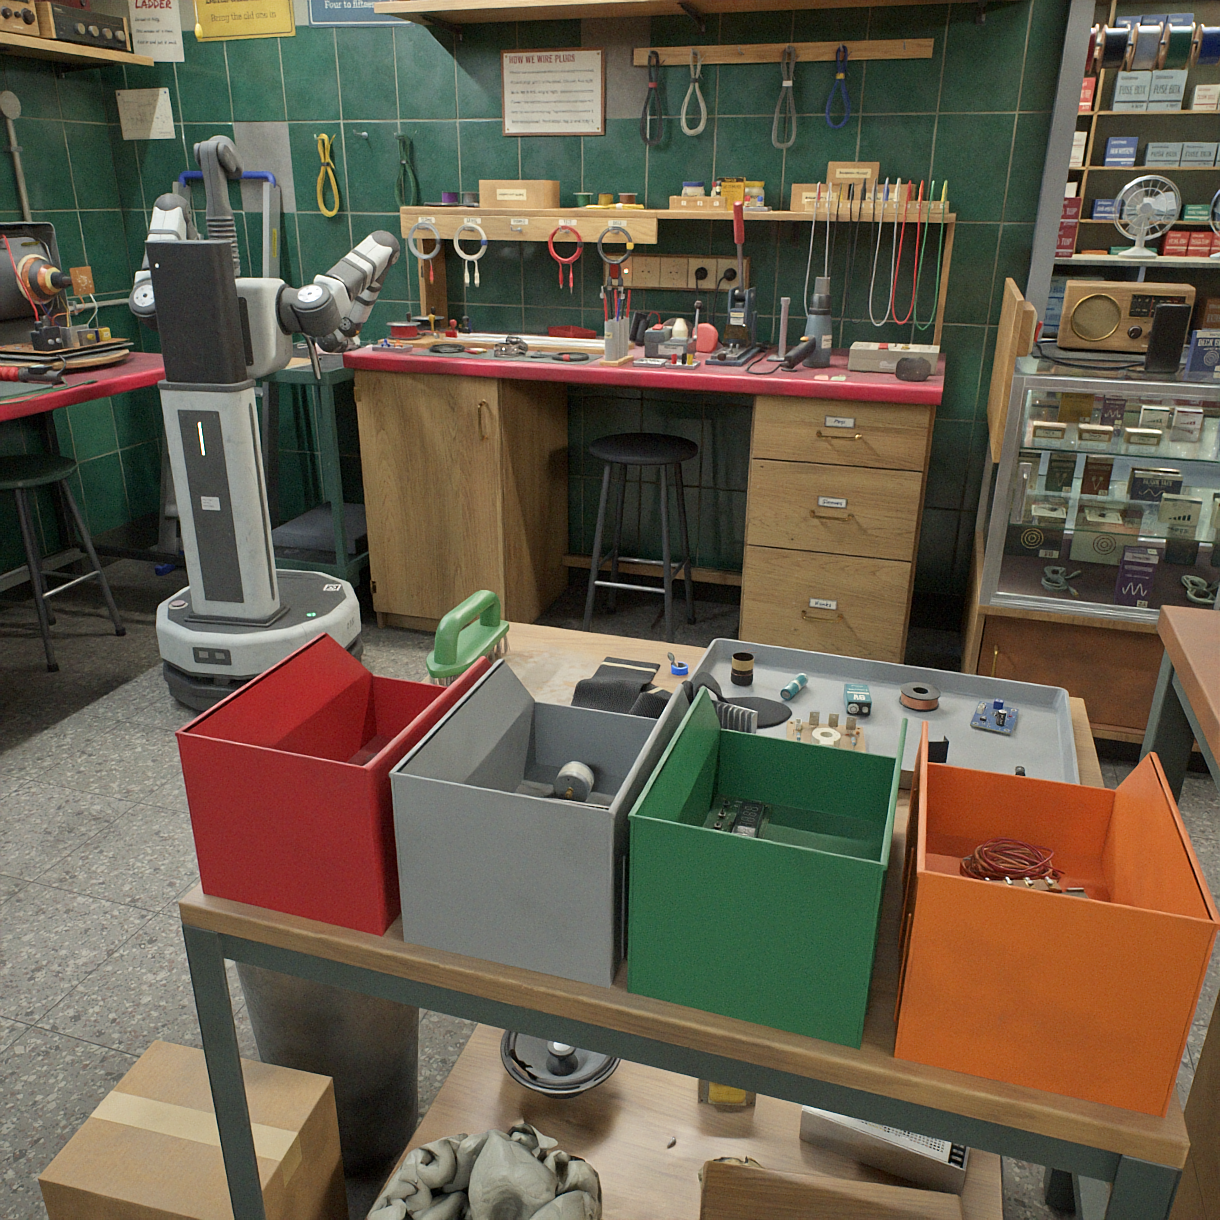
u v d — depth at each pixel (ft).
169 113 11.245
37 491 11.209
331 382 9.598
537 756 3.401
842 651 9.103
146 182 11.634
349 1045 4.393
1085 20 8.257
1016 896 2.047
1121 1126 2.111
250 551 8.387
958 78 8.900
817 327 8.742
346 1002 4.287
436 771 2.659
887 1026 2.358
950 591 10.503
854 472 8.516
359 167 10.814
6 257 9.227
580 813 2.305
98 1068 5.299
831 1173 4.210
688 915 2.315
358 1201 4.614
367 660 9.895
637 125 9.832
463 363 9.113
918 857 2.137
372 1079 4.542
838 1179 3.611
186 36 10.884
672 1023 2.374
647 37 9.541
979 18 8.679
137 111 11.353
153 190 11.643
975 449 9.936
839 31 9.047
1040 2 8.534
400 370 9.333
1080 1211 4.011
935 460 10.086
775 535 8.914
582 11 9.247
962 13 8.726
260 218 11.365
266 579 8.558
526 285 10.715
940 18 8.786
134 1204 3.527
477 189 10.516
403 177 10.707
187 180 11.471
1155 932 1.989
